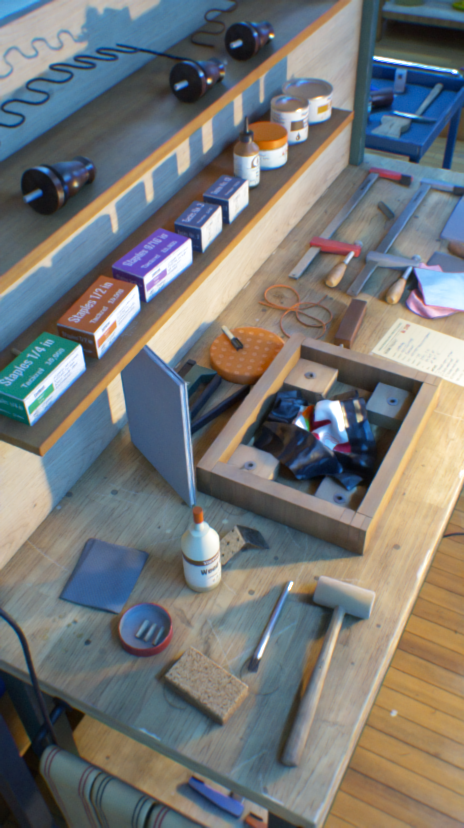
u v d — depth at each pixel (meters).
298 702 1.188
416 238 2.066
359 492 1.426
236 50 1.262
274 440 1.521
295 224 2.119
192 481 1.410
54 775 1.175
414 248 2.034
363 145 2.323
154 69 1.254
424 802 1.887
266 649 1.251
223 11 1.340
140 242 1.375
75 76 1.132
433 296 1.844
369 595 1.265
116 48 1.195
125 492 1.483
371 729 2.014
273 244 2.023
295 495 1.378
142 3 1.217
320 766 1.121
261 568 1.357
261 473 1.463
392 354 1.742
